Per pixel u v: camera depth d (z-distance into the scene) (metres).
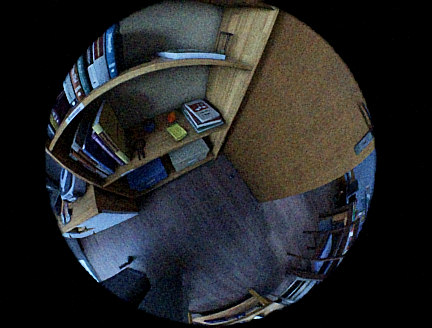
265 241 0.680
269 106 0.421
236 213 0.789
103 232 0.419
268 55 0.246
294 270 0.360
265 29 0.095
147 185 0.651
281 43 0.147
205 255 0.582
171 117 0.483
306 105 0.255
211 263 0.548
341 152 0.166
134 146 0.415
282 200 0.901
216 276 0.478
